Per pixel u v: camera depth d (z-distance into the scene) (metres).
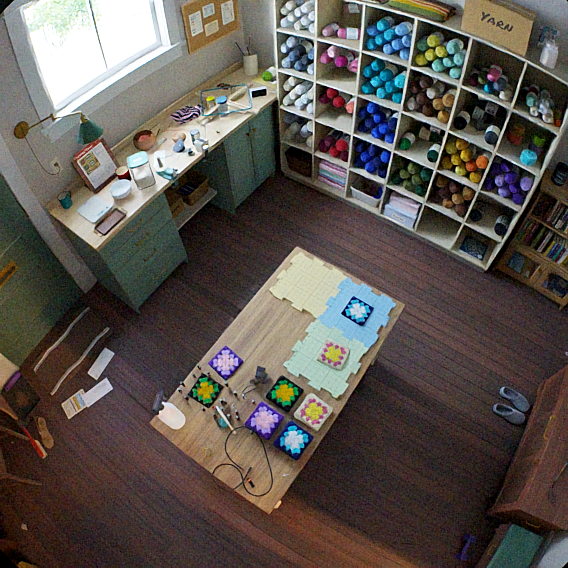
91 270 2.930
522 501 1.672
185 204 3.236
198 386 1.838
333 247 3.230
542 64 1.624
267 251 3.222
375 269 3.106
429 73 2.087
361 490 2.225
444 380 2.594
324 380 1.843
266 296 2.110
